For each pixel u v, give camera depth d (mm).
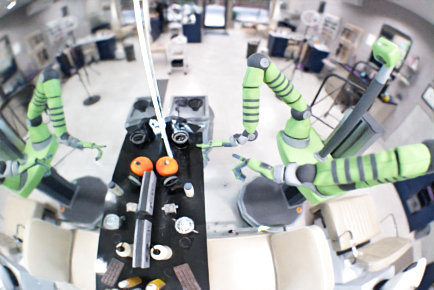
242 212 1519
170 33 5366
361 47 2579
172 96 1539
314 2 3577
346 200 1275
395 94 2041
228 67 3927
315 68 3988
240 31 6730
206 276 628
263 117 2718
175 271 631
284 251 877
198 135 1224
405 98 1844
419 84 1506
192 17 4842
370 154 360
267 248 1008
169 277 612
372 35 2194
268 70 720
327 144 837
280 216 1415
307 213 1667
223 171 2021
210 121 1477
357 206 1220
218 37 5803
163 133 1224
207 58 4273
